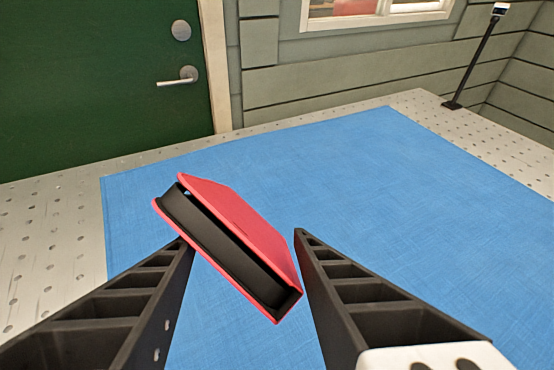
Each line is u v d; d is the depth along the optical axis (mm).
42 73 757
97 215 630
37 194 672
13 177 880
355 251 584
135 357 57
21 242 568
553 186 778
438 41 1450
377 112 1079
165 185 714
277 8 938
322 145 886
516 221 669
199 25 869
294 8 980
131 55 831
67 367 64
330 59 1173
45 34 712
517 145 938
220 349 434
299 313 481
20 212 628
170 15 816
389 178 773
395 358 54
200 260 552
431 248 598
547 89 1758
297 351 436
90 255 552
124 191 691
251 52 989
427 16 1306
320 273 87
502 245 612
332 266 94
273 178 753
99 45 779
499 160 865
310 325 467
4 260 536
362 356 56
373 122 1016
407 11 1268
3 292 489
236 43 958
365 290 83
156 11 794
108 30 769
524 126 1920
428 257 580
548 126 1805
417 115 1076
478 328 474
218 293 502
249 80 1052
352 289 82
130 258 549
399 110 1107
